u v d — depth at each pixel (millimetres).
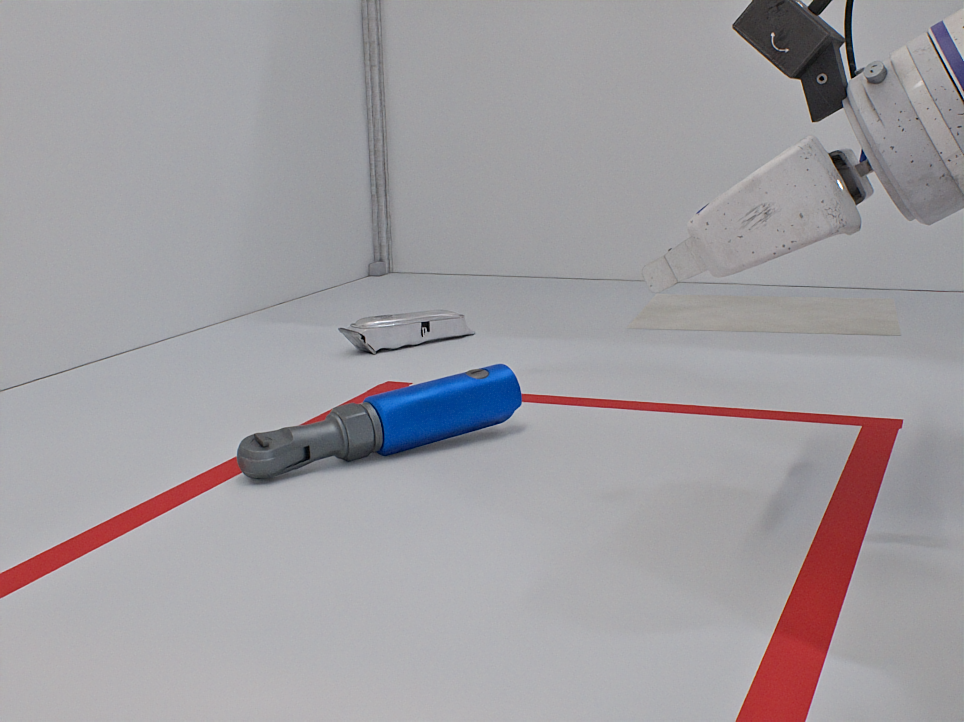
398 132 1677
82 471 835
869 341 1170
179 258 1304
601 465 812
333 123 1587
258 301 1449
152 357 1202
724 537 675
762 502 730
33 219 1104
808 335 1207
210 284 1358
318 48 1542
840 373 1046
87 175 1166
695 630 561
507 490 767
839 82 666
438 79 1636
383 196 1686
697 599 595
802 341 1180
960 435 854
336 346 1227
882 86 630
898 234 1438
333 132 1588
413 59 1645
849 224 615
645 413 937
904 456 810
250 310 1434
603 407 958
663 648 544
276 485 791
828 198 610
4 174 1069
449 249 1683
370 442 823
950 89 612
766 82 1463
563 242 1612
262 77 1430
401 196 1696
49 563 668
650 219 1557
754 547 659
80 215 1160
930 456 808
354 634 568
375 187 1688
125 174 1216
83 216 1164
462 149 1643
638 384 1030
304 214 1534
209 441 899
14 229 1083
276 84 1458
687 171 1525
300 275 1533
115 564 664
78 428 946
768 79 1461
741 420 909
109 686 525
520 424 918
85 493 787
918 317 1280
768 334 1218
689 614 578
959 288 1423
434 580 629
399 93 1664
